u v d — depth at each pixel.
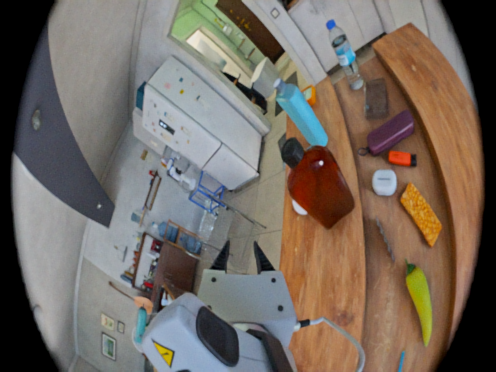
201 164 2.213
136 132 2.105
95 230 1.803
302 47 1.381
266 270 0.203
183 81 1.653
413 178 0.182
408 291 0.127
